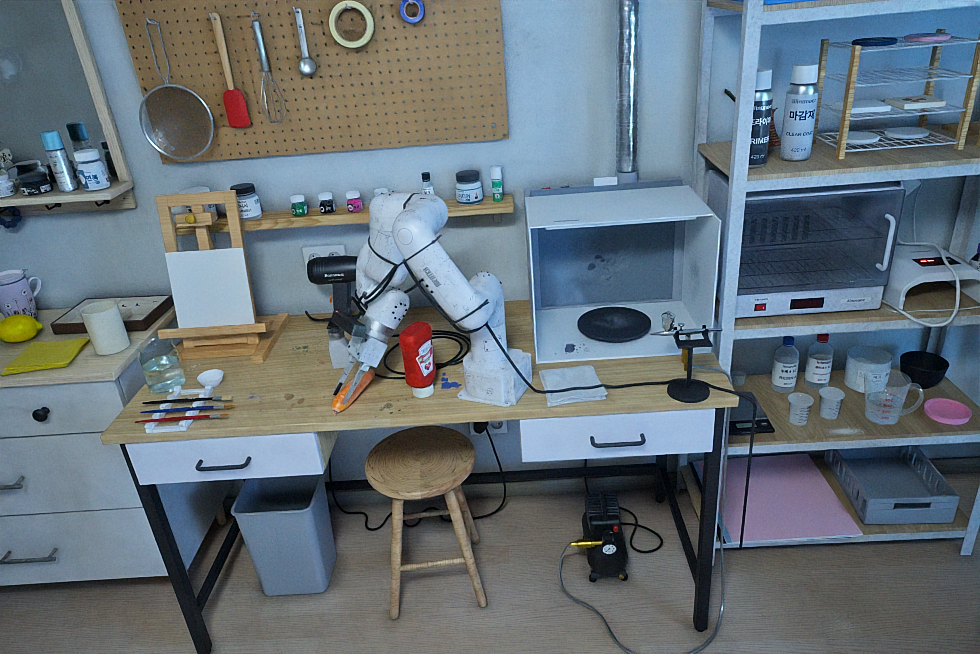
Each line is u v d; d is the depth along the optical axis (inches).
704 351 66.67
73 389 68.54
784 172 61.39
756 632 73.09
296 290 81.72
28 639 79.61
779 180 61.49
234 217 70.46
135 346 71.91
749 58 56.96
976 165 60.85
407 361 61.47
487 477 89.94
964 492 89.19
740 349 84.83
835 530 78.96
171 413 64.30
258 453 62.62
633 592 78.78
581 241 74.10
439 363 67.78
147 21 67.19
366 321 61.54
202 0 67.60
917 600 75.27
